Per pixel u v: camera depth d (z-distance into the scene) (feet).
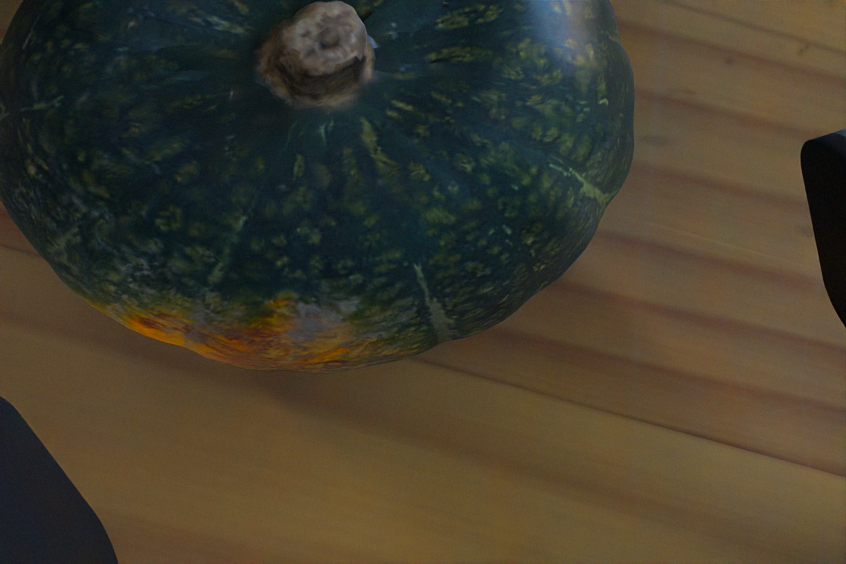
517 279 0.479
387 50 0.445
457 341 0.604
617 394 0.610
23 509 0.289
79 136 0.437
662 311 0.611
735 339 0.614
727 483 0.614
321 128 0.439
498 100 0.447
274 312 0.454
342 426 0.600
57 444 0.590
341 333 0.466
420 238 0.445
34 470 0.308
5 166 0.467
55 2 0.450
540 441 0.607
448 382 0.604
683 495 0.612
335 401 0.600
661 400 0.611
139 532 0.593
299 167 0.436
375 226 0.439
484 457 0.605
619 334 0.610
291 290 0.447
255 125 0.436
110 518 0.592
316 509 0.599
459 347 0.604
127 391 0.593
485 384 0.605
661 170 0.611
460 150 0.445
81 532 0.322
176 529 0.594
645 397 0.611
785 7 0.615
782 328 0.615
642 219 0.610
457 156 0.444
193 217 0.435
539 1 0.455
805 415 0.616
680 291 0.612
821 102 0.617
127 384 0.593
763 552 0.615
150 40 0.435
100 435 0.592
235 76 0.438
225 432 0.596
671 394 0.611
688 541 0.612
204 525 0.595
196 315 0.465
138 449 0.593
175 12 0.437
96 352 0.591
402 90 0.446
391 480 0.602
